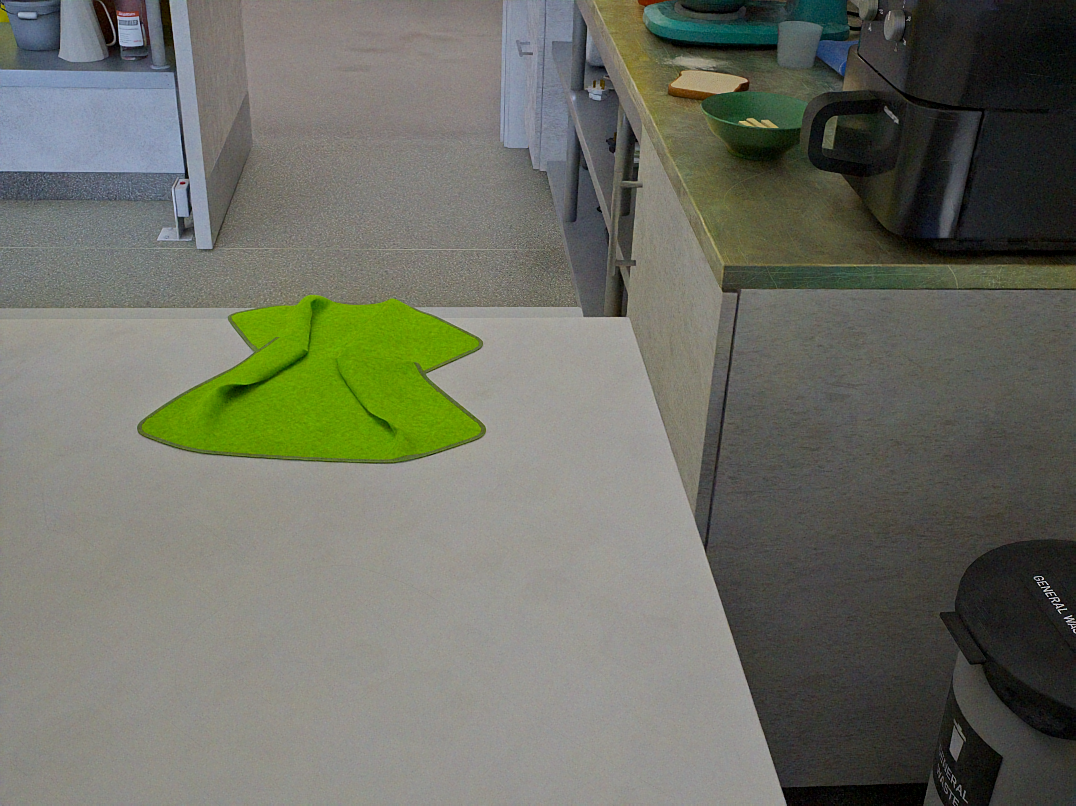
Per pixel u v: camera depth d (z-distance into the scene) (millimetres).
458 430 1130
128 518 998
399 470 1072
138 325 1287
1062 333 1393
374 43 5475
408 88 4905
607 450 1113
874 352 1387
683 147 1643
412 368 1215
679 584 951
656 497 1052
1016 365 1410
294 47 5368
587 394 1198
